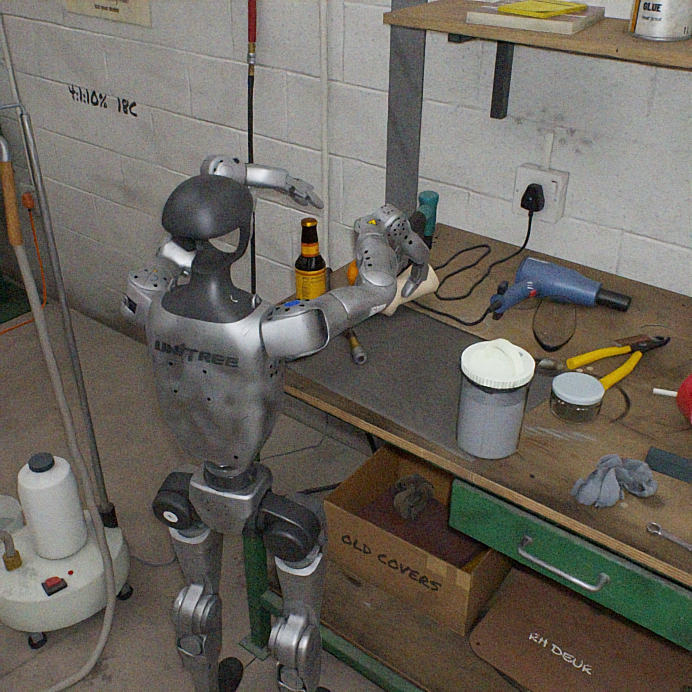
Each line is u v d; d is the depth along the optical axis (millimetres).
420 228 1826
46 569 2002
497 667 1734
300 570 1529
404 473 2225
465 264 1885
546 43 1465
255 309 1234
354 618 1881
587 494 1193
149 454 2690
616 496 1179
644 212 1754
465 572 1742
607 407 1410
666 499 1212
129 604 2161
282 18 2145
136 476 2596
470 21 1561
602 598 1251
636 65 1637
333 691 1942
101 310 3380
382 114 2074
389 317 1669
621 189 1765
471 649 1810
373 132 2116
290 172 2363
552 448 1313
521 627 1817
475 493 1329
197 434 1345
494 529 1336
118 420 2847
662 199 1718
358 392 1441
